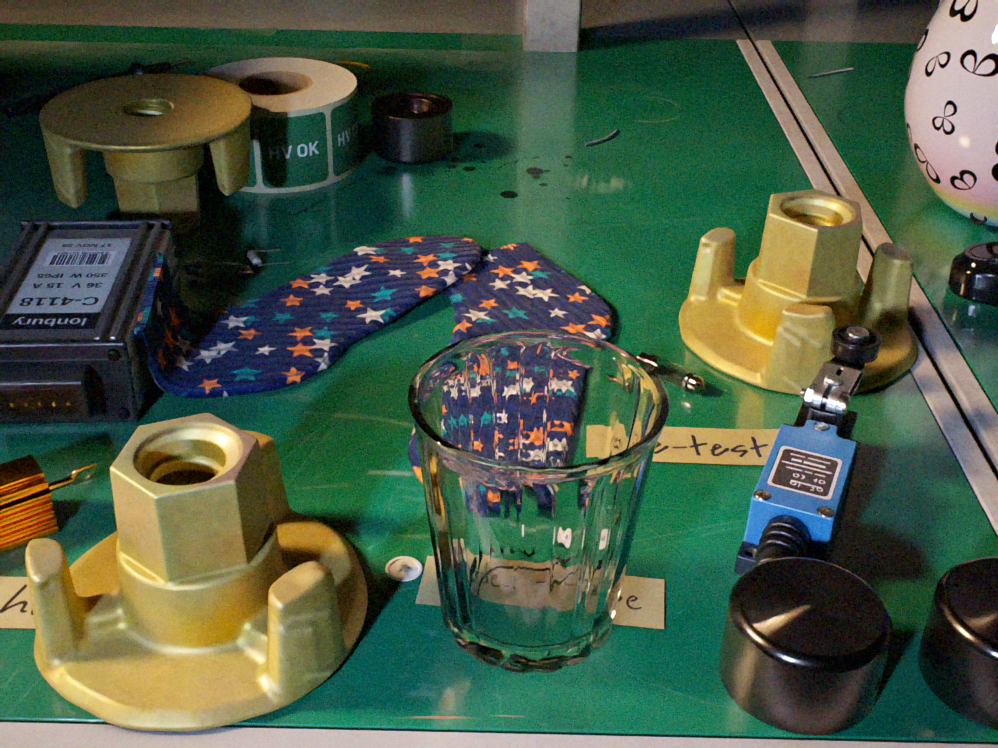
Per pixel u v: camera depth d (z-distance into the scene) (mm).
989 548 415
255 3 962
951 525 425
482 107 770
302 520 411
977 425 480
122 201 598
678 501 434
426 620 381
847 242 494
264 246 599
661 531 420
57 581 346
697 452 458
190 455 365
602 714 350
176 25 909
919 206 654
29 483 403
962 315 553
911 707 354
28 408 448
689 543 415
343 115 655
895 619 385
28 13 928
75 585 382
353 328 523
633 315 547
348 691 356
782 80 824
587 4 977
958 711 352
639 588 394
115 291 483
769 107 780
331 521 421
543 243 608
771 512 395
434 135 680
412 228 619
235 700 344
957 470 453
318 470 446
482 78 817
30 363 452
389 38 888
